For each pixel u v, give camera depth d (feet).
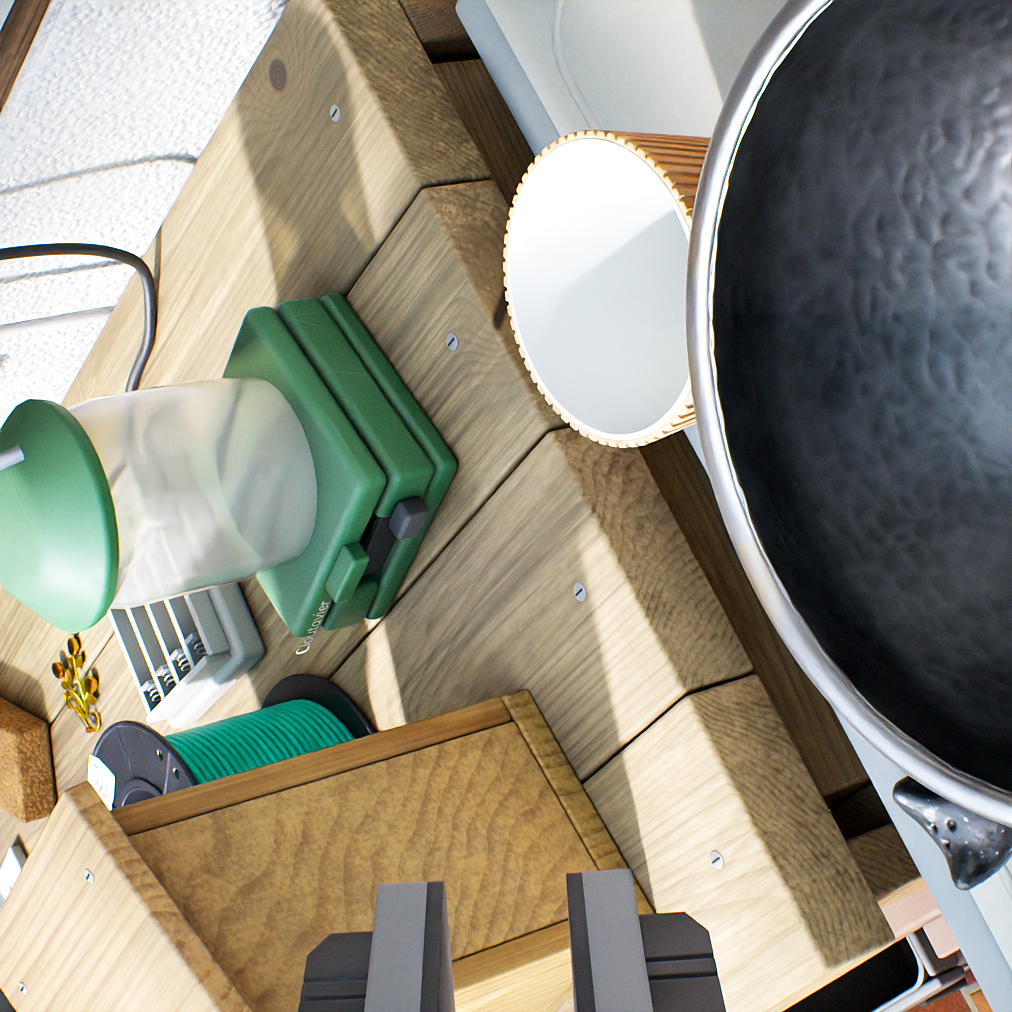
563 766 3.081
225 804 2.833
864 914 2.829
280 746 3.429
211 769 3.354
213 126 3.677
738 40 2.741
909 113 2.266
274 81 3.349
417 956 0.710
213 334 3.625
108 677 4.165
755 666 2.991
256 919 2.755
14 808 4.420
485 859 2.943
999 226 2.345
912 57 2.211
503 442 3.073
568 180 2.537
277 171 3.388
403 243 3.168
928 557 2.342
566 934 2.927
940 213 2.339
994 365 2.381
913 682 2.249
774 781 2.871
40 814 4.429
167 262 3.700
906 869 2.917
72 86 3.386
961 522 2.360
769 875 2.812
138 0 3.265
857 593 2.307
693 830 2.913
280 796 2.871
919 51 2.205
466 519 3.184
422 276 3.147
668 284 2.680
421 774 2.979
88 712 4.264
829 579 2.299
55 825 2.735
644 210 2.633
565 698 3.074
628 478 3.014
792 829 2.845
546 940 2.909
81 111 3.459
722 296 2.256
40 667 4.398
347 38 3.192
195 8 3.351
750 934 2.862
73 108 3.441
